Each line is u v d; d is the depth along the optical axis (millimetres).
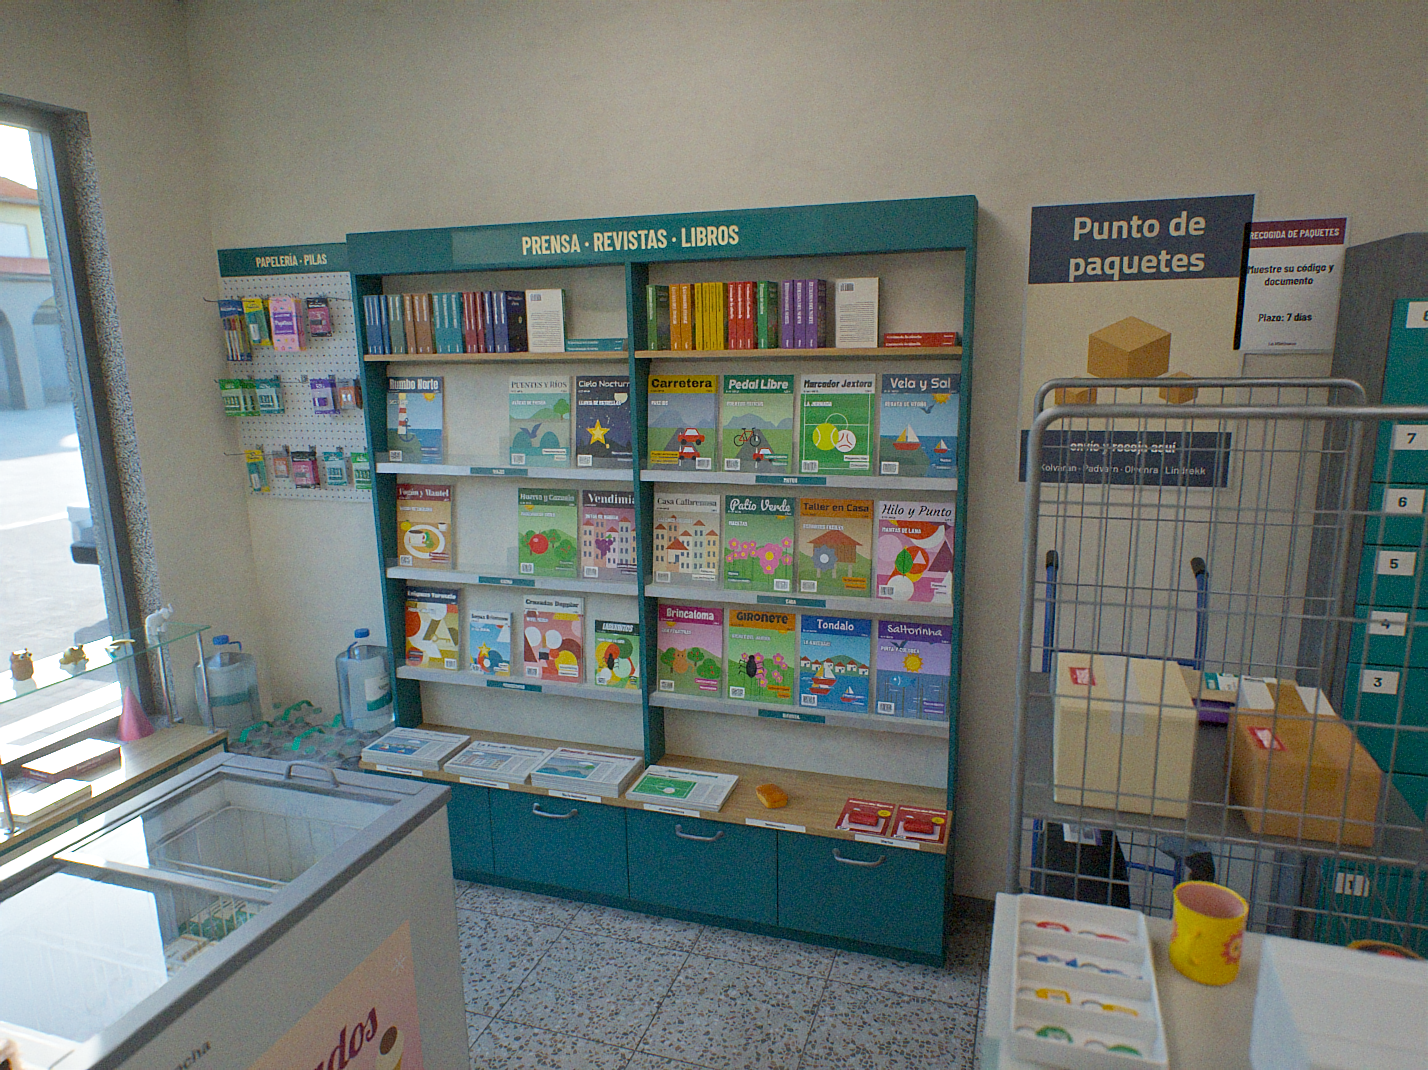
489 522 3066
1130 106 2310
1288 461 2365
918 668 2704
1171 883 2678
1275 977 1026
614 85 2694
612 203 2769
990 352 2530
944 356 2550
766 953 2747
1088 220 2385
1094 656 1748
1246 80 2225
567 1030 2460
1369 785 1396
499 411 2970
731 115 2610
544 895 3053
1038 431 1389
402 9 2845
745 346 2590
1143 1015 1190
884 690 2741
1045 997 1219
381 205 3007
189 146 3132
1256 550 2430
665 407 2769
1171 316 2372
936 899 2563
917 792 2790
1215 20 2220
